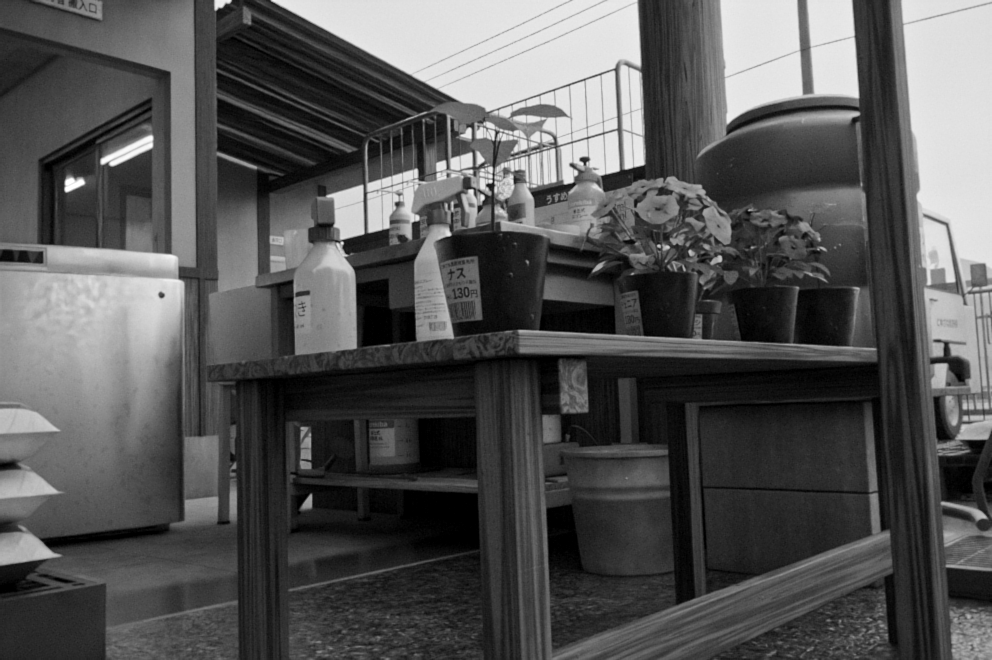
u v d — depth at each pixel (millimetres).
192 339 4414
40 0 4001
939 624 953
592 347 796
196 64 4551
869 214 1014
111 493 2949
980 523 2051
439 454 3250
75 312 2927
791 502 1949
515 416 754
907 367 979
